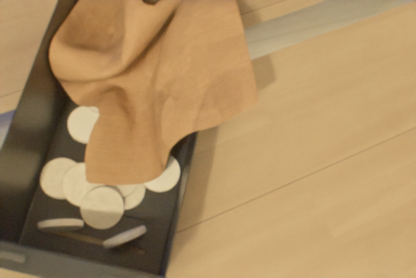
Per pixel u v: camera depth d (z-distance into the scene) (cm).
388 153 53.0
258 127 52.6
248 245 48.1
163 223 47.7
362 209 50.5
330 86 55.3
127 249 46.9
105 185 46.8
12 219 43.4
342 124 53.7
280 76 55.1
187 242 47.7
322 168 51.7
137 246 46.7
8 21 54.3
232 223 48.7
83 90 49.3
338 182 51.3
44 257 36.1
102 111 46.1
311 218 49.7
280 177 50.9
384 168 52.4
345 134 53.3
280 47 56.4
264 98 53.9
